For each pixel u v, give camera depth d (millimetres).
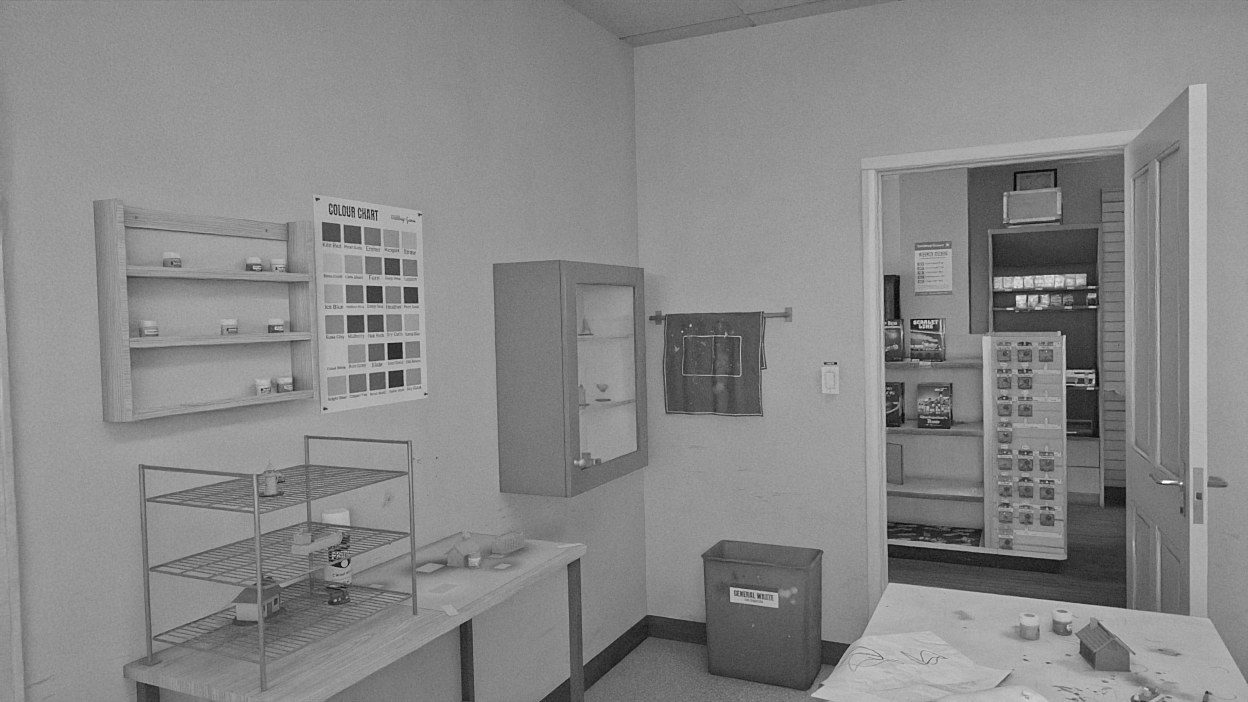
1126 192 2998
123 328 1600
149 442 1721
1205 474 2197
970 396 5224
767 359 3640
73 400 1585
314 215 2121
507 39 2919
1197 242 2183
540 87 3114
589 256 3452
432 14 2551
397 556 2392
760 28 3594
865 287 3434
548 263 2730
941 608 1701
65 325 1573
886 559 3499
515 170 2958
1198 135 2173
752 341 3580
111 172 1654
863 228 3428
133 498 1689
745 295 3671
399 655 1724
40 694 1528
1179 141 2273
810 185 3528
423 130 2509
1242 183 2886
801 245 3555
